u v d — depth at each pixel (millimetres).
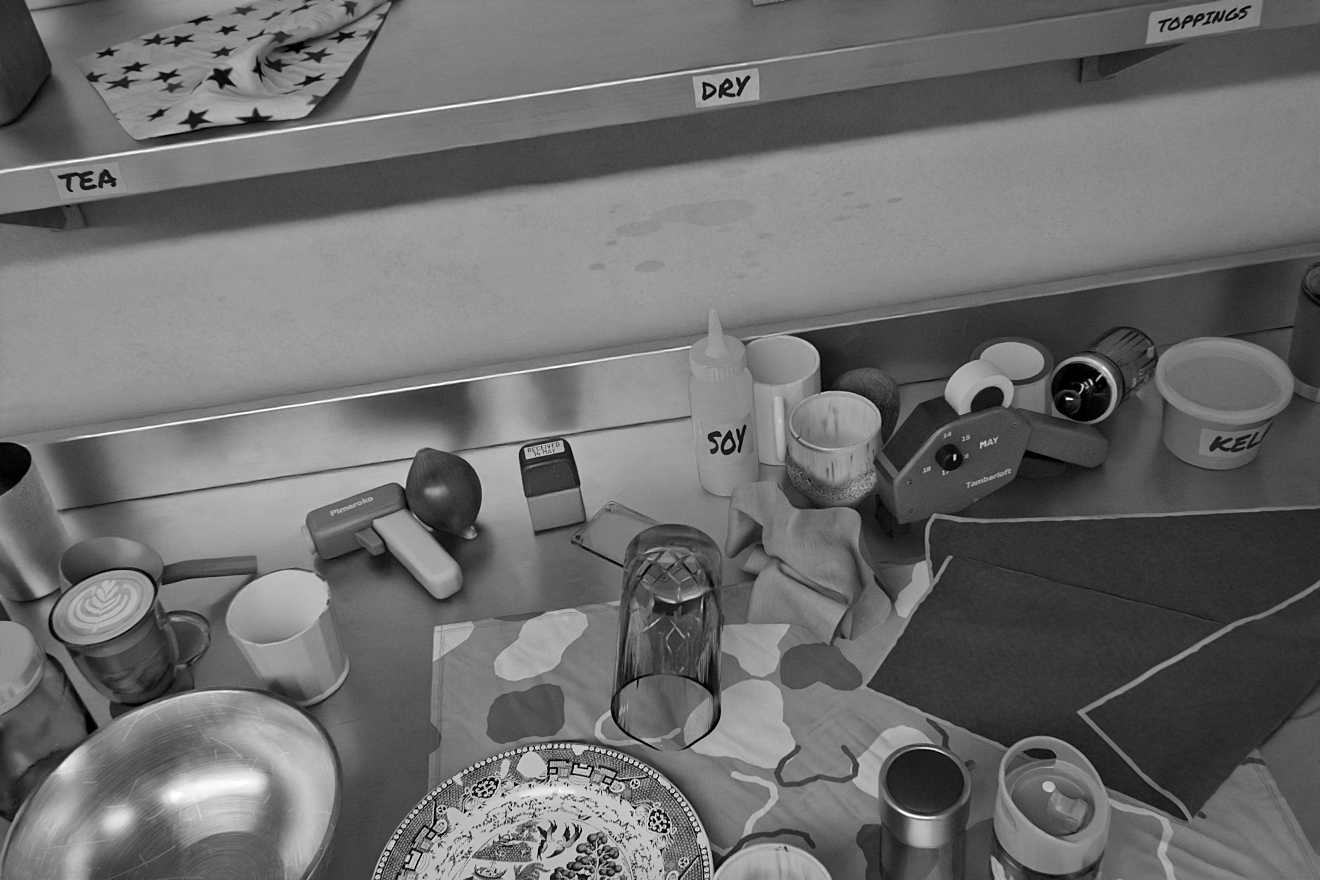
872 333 1356
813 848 1002
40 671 1025
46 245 1224
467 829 1030
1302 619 1113
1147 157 1294
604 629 1187
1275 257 1356
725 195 1269
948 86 1223
